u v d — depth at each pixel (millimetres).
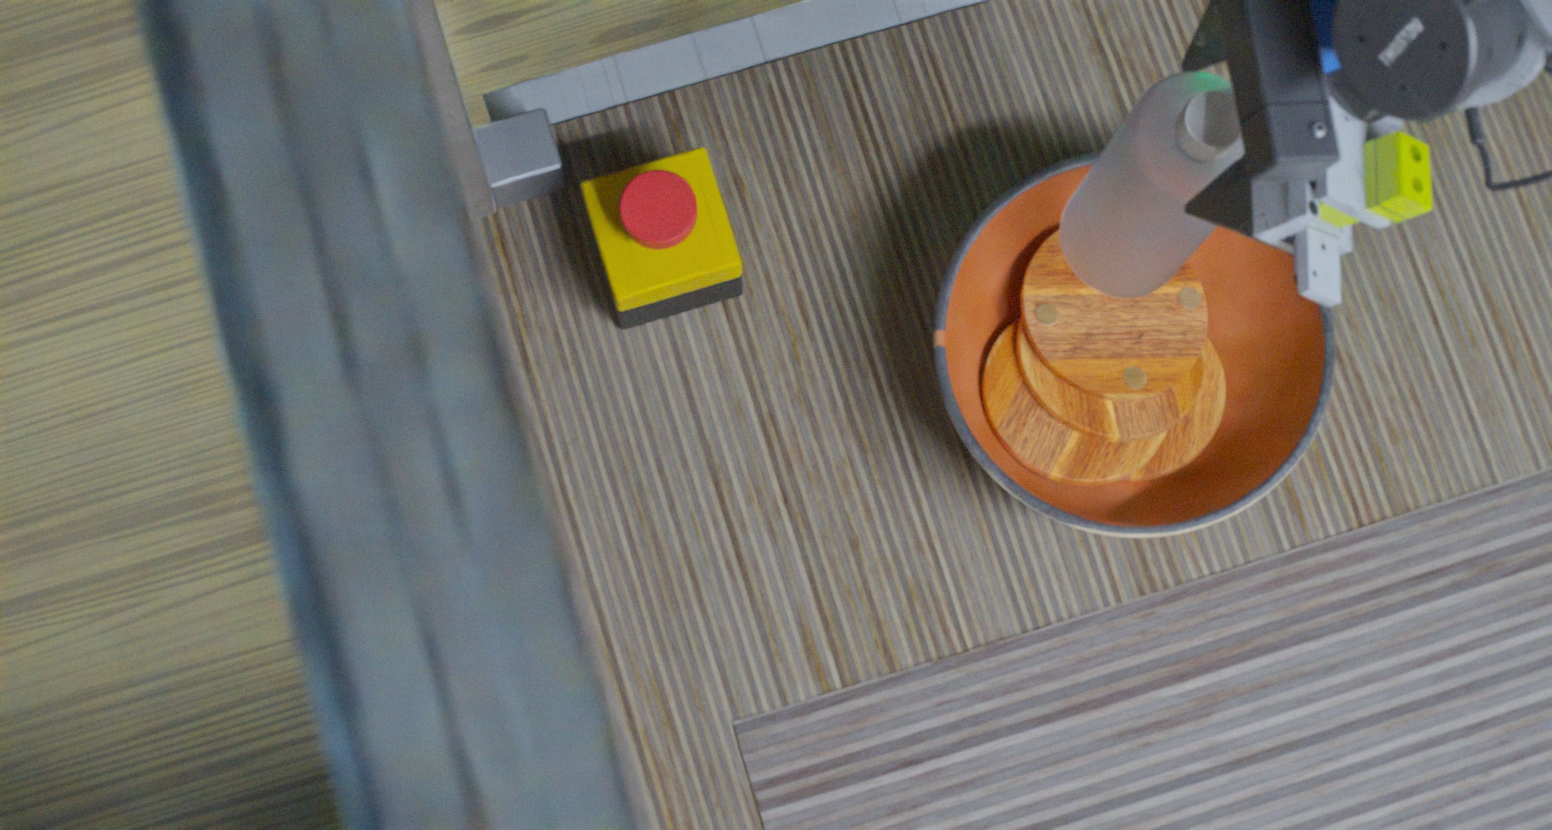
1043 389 1493
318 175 505
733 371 1551
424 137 497
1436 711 1493
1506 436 1535
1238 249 1516
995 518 1527
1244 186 1216
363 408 485
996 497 1530
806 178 1580
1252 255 1511
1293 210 1181
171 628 2249
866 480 1533
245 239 492
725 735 1498
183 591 2257
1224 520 1525
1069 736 1493
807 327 1557
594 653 498
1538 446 1533
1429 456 1532
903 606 1515
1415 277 1560
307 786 2214
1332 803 1480
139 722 2229
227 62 501
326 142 506
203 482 2281
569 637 473
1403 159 1176
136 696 2235
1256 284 1516
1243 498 1439
